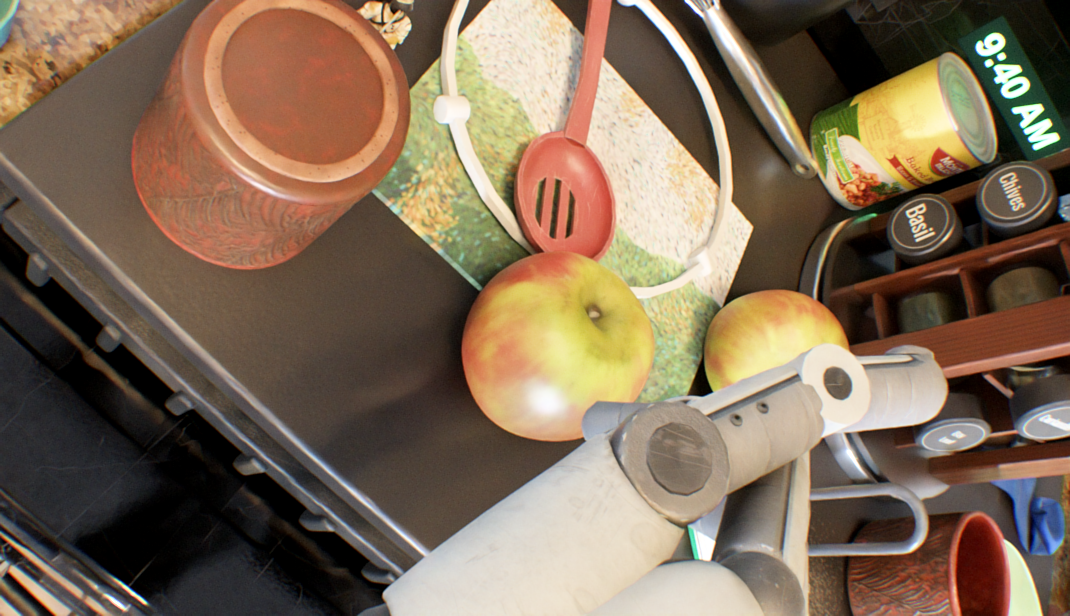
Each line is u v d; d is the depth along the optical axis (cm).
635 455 12.8
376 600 33.8
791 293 38.4
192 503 29.4
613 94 41.8
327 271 30.1
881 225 50.2
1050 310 36.1
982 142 48.3
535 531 11.4
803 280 48.2
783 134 48.6
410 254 32.5
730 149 47.7
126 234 25.9
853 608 43.6
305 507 33.0
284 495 32.6
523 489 12.6
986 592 43.5
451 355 32.5
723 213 43.5
